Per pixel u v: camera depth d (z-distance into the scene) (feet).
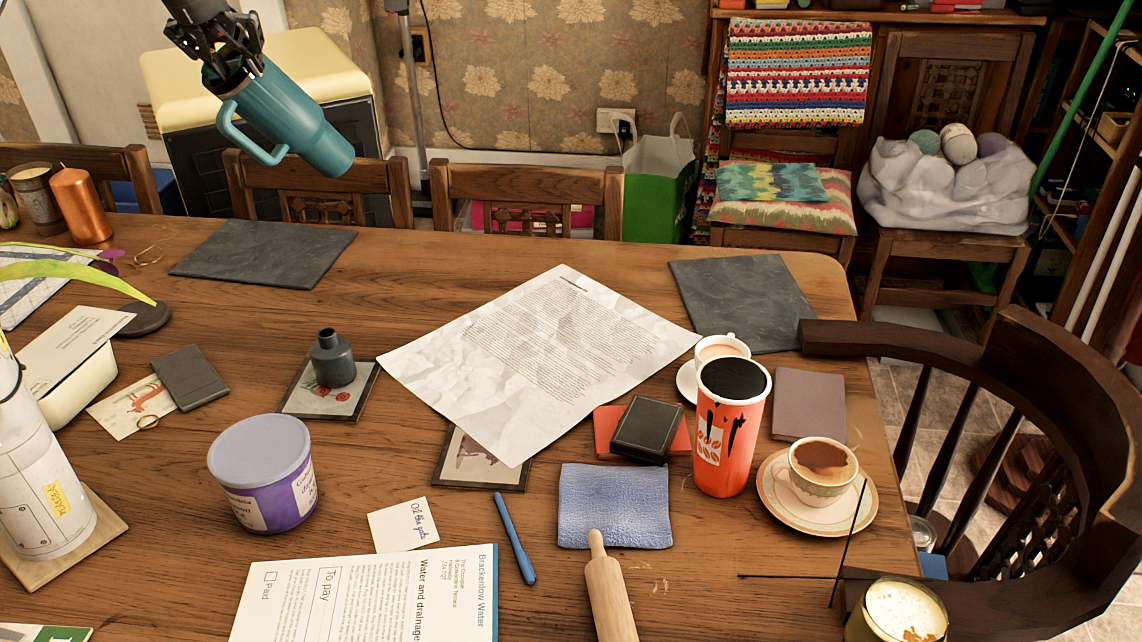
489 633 2.866
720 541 3.202
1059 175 8.169
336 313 4.526
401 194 5.336
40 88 9.940
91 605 3.011
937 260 9.075
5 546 3.198
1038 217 8.404
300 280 4.776
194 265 4.933
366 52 9.733
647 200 8.913
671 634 2.875
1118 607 5.686
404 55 9.588
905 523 3.262
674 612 2.943
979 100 8.037
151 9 9.265
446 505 3.376
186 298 4.673
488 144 10.611
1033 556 3.699
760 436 3.679
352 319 4.477
